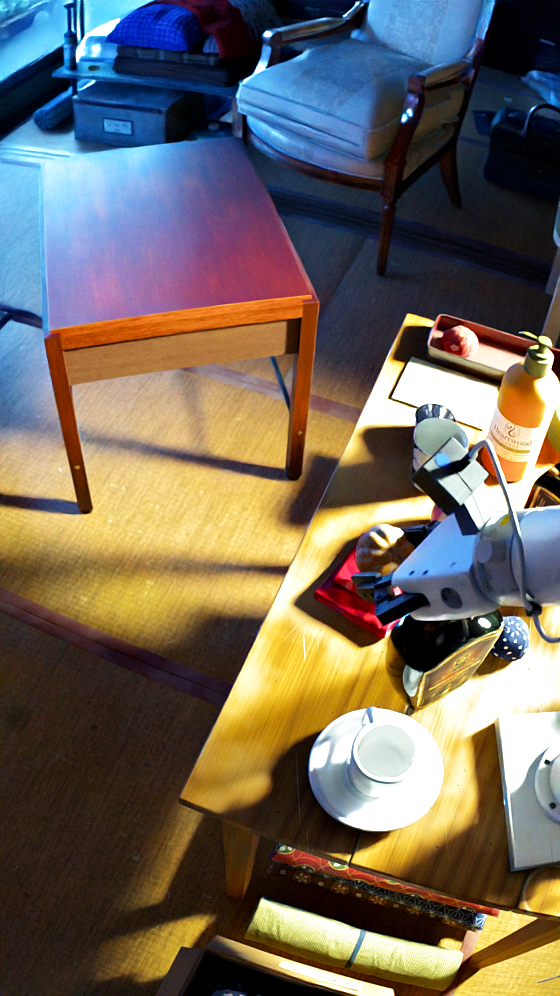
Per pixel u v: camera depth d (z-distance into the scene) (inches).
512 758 34.28
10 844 56.50
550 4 140.12
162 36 107.78
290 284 64.71
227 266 65.98
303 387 71.00
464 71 91.51
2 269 101.95
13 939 51.07
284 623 39.31
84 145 124.91
